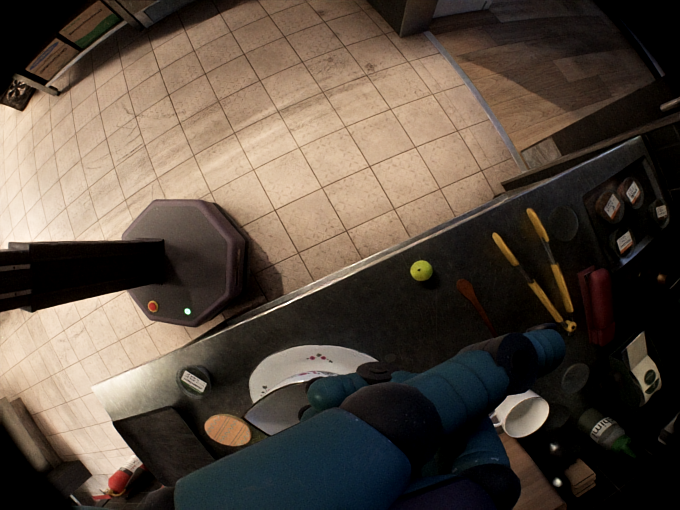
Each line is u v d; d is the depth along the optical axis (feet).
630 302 1.640
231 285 3.878
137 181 4.679
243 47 4.506
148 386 1.766
